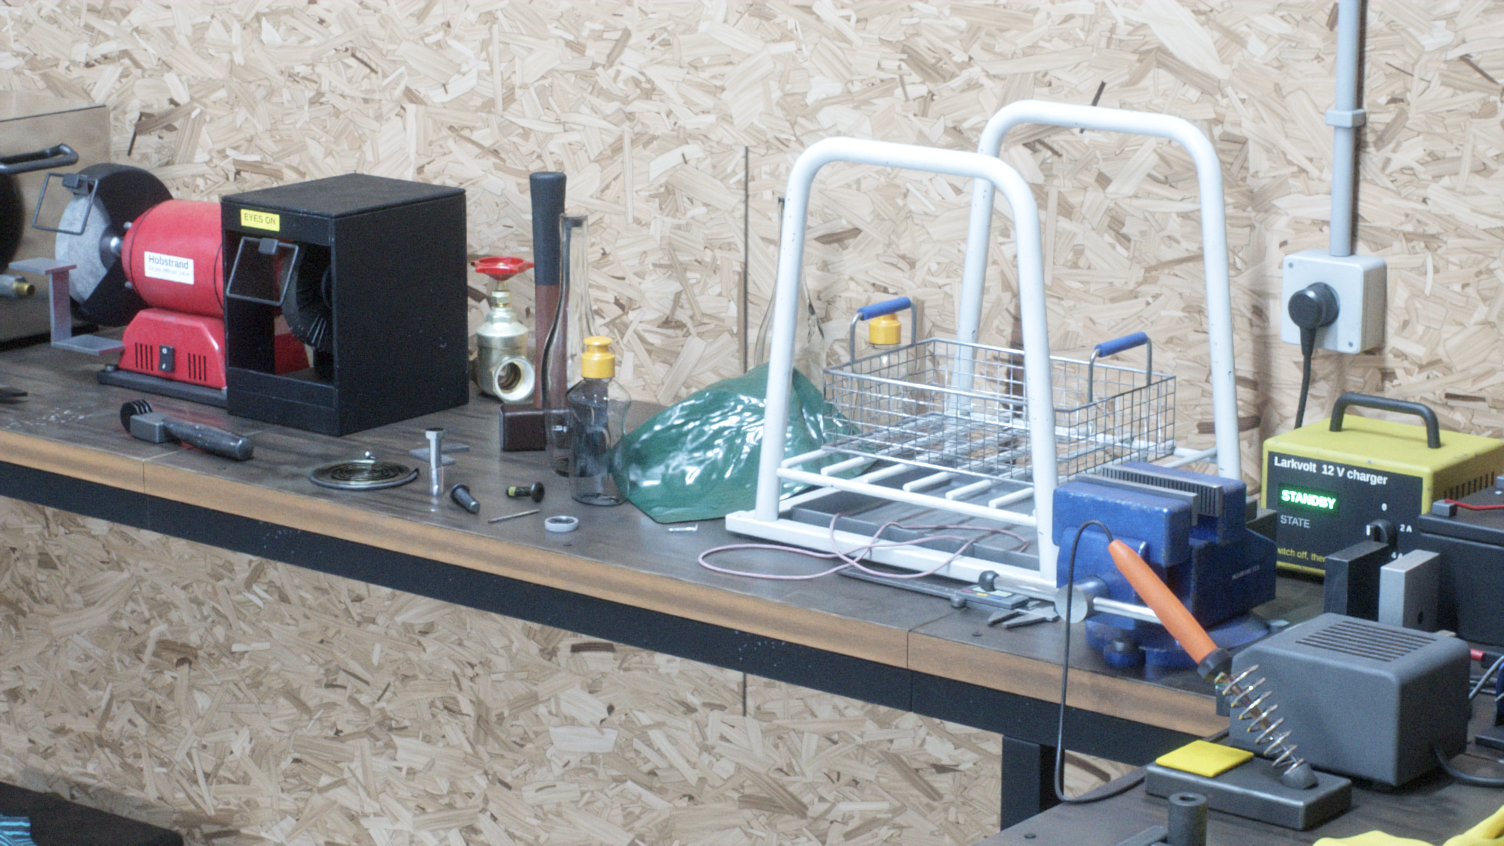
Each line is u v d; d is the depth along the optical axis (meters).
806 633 3.195
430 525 3.463
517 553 3.396
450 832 4.305
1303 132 3.425
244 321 3.896
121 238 4.105
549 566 3.374
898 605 3.197
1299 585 3.264
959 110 3.666
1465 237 3.339
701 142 3.882
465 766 4.270
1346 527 3.232
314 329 3.874
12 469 3.841
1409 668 2.704
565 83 3.987
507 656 4.196
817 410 3.637
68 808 4.514
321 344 3.884
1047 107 3.481
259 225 3.818
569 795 4.173
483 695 4.231
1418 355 3.390
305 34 4.223
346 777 4.401
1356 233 3.409
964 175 3.187
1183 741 2.973
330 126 4.224
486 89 4.061
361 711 4.364
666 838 4.091
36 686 4.738
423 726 4.302
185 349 3.968
